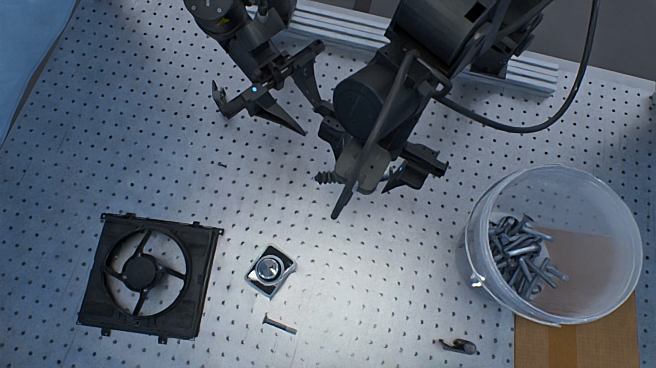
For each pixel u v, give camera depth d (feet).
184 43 2.609
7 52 2.306
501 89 2.575
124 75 2.532
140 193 2.311
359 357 2.090
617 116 2.543
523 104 2.548
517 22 1.240
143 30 2.630
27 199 2.282
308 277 2.239
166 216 2.276
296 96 2.519
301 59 1.756
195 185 2.334
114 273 2.079
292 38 2.642
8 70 2.340
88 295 2.102
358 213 2.312
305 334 2.115
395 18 1.152
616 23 5.601
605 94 2.587
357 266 2.225
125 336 2.087
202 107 2.480
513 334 2.143
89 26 2.629
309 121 2.505
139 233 2.244
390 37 1.192
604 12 5.651
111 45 2.591
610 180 2.417
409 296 2.186
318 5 2.736
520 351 2.109
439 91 1.143
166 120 2.448
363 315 2.151
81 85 2.502
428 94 1.159
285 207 2.311
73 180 2.322
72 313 2.111
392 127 1.134
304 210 2.309
